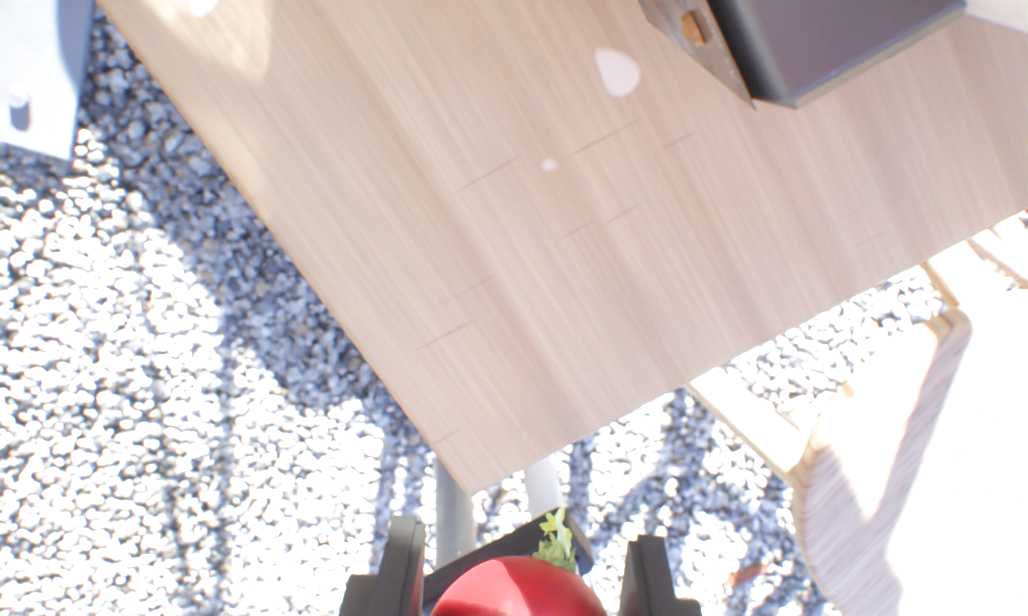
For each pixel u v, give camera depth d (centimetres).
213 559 121.3
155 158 99.2
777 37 16.3
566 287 31.7
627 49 28.6
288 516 119.0
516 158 29.7
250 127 28.7
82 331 106.0
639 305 32.2
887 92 29.8
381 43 28.0
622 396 33.6
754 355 114.5
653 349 32.9
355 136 29.0
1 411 109.9
